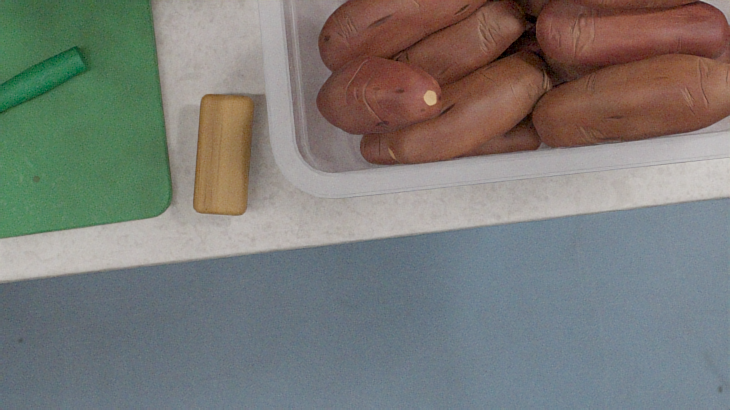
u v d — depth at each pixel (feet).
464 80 3.430
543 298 6.221
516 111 3.415
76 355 6.204
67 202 3.786
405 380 6.193
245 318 6.216
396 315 6.216
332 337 6.209
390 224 3.819
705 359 6.198
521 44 3.579
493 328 6.211
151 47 3.819
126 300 6.223
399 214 3.821
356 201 3.824
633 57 3.337
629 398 6.185
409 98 3.191
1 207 3.785
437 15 3.362
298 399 6.187
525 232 6.244
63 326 6.214
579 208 3.824
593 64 3.364
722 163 3.831
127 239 3.817
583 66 3.381
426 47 3.445
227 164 3.718
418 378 6.194
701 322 6.211
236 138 3.723
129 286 6.228
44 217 3.783
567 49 3.341
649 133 3.299
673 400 6.184
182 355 6.203
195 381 6.194
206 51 3.858
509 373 6.195
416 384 6.192
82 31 3.823
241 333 6.211
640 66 3.279
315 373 6.196
